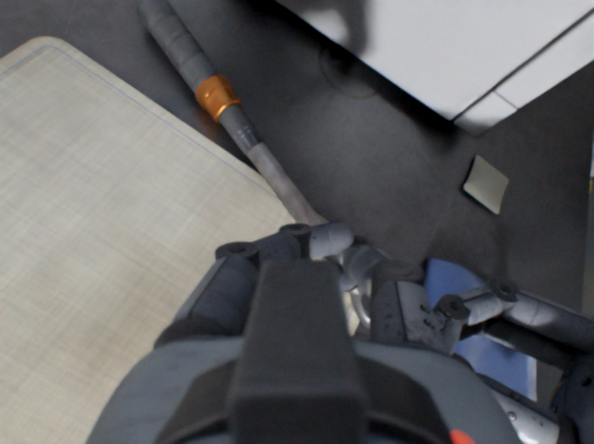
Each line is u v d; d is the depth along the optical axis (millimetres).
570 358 182
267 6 318
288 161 270
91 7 258
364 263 145
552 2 218
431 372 65
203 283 106
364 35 293
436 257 286
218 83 239
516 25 237
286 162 269
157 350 72
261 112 277
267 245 137
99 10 260
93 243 203
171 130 243
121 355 190
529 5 225
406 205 294
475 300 175
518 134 378
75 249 199
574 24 227
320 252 154
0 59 221
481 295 178
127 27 263
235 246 132
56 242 197
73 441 171
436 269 268
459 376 66
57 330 184
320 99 302
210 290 100
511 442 57
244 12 306
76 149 218
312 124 290
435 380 63
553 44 238
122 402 62
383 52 298
